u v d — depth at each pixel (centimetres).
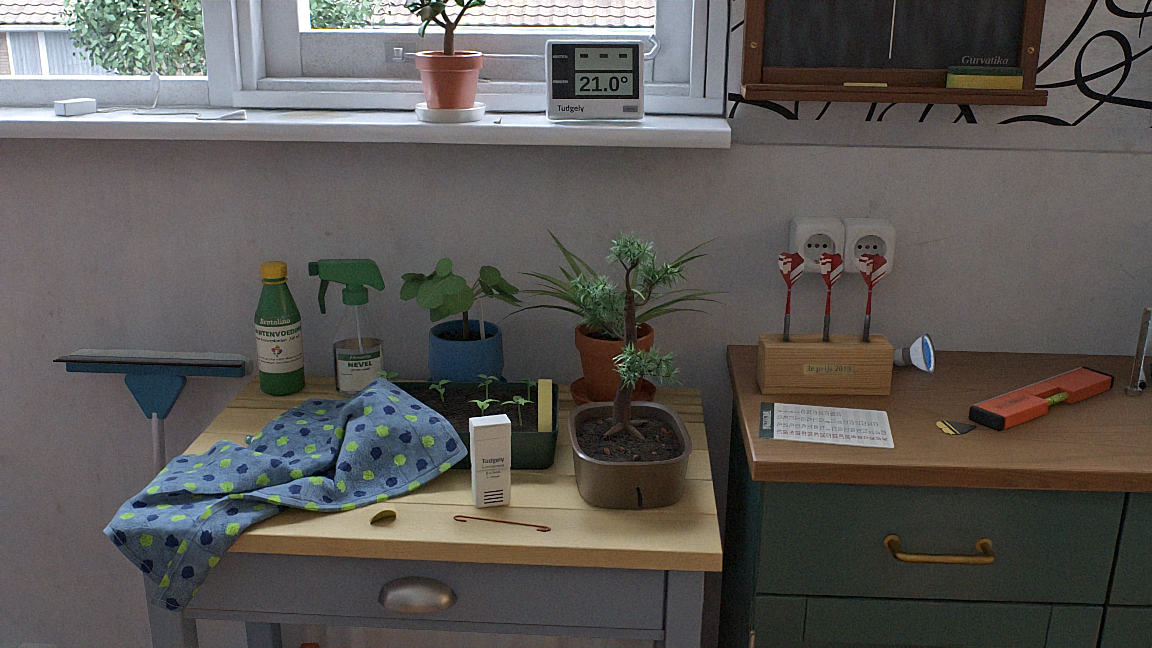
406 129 132.4
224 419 135.1
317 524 110.2
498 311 146.9
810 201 139.7
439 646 149.1
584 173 140.4
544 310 146.4
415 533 108.6
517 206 142.3
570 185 141.0
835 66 135.1
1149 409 124.6
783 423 120.0
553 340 147.7
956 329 143.7
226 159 142.7
